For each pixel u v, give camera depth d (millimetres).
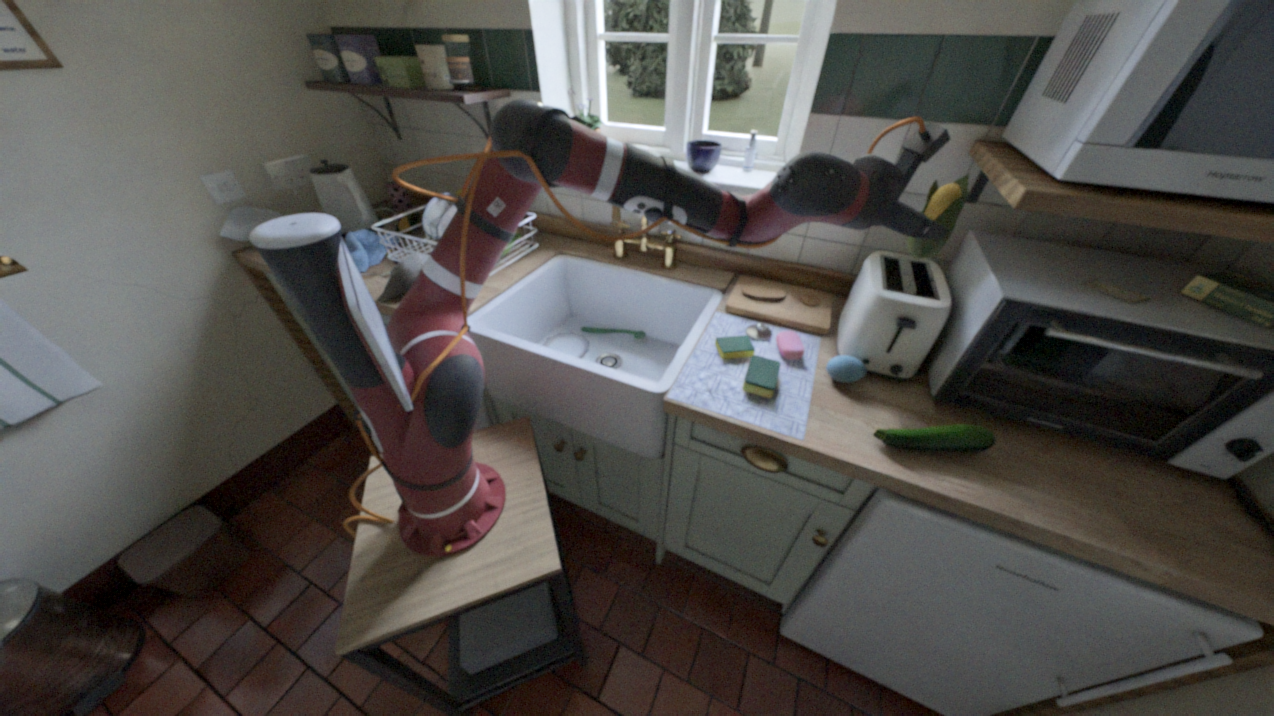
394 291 1103
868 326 817
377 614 667
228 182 1259
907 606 862
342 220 1384
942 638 876
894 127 584
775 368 841
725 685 1158
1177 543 592
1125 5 532
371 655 681
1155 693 712
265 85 1286
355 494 1619
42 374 996
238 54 1211
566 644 1109
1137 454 718
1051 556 634
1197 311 618
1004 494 652
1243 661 596
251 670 1178
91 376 1069
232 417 1453
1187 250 817
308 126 1419
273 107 1318
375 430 590
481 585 704
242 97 1245
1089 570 618
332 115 1475
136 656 1188
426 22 1230
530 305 1244
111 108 1030
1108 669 716
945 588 775
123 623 1191
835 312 1075
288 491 1625
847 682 1167
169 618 1272
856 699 1137
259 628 1254
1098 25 581
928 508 694
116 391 1175
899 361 826
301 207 1467
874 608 920
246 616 1280
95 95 1003
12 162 926
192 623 1264
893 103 877
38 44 909
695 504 1089
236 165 1276
